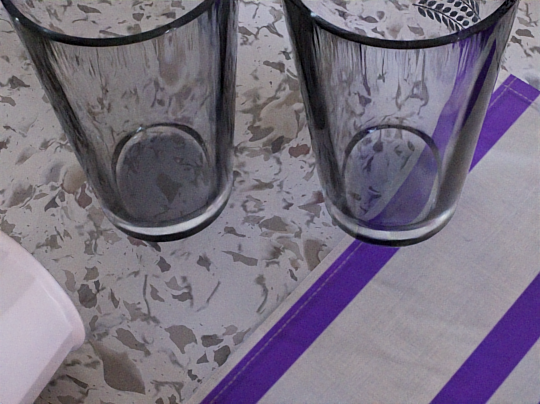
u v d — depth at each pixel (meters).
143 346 0.518
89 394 0.507
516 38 0.600
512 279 0.525
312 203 0.553
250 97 0.588
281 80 0.592
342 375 0.505
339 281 0.529
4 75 0.604
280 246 0.542
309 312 0.522
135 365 0.514
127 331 0.523
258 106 0.585
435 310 0.519
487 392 0.497
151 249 0.544
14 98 0.596
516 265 0.529
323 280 0.530
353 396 0.500
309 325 0.519
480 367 0.504
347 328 0.517
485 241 0.536
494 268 0.529
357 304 0.523
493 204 0.547
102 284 0.536
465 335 0.512
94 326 0.525
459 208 0.546
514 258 0.531
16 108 0.592
